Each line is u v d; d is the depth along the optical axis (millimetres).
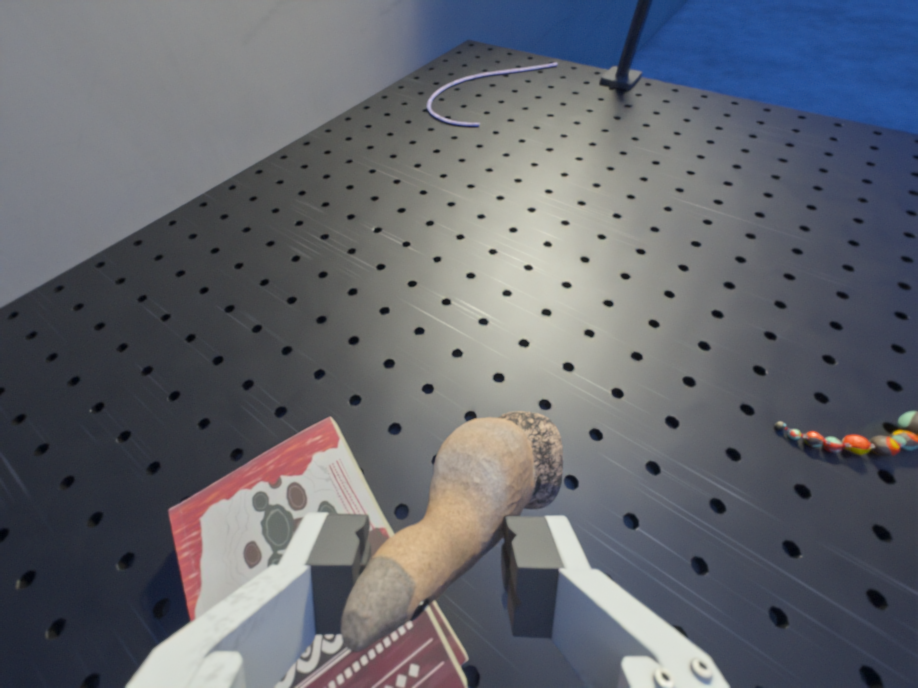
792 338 385
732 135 605
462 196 541
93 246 582
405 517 313
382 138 641
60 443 349
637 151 590
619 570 277
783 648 250
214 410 362
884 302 406
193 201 556
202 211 542
